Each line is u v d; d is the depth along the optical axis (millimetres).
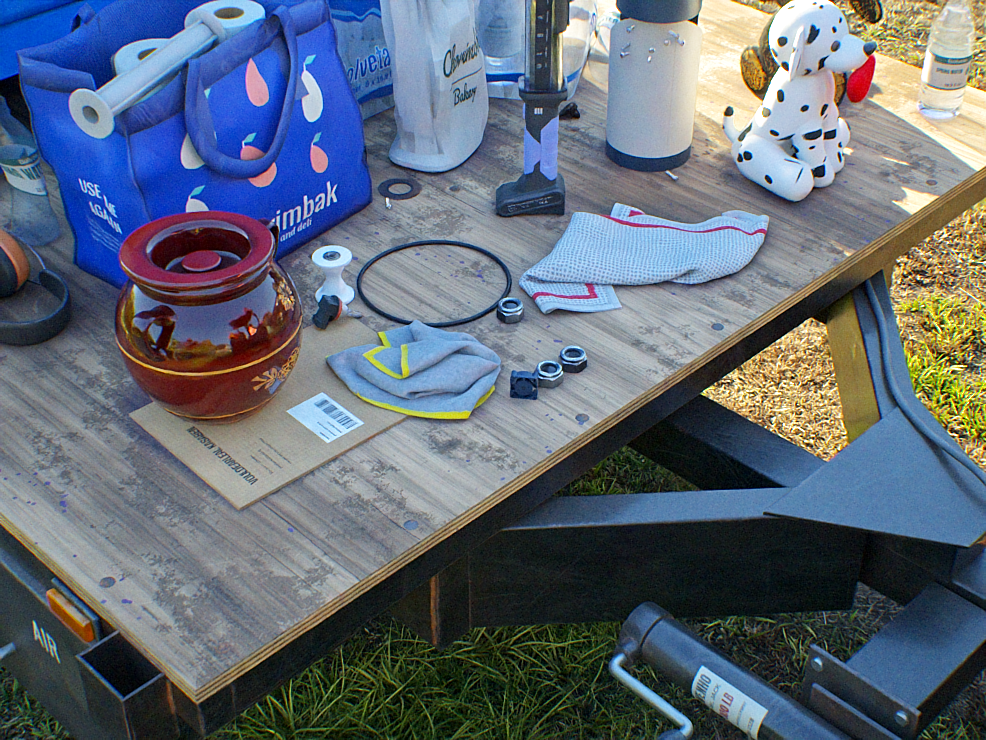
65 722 1671
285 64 1814
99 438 1630
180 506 1543
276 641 1402
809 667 1561
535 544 1655
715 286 1866
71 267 1901
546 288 1841
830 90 1999
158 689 1385
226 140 1743
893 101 2266
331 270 1807
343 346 1759
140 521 1525
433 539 1517
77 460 1601
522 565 1673
